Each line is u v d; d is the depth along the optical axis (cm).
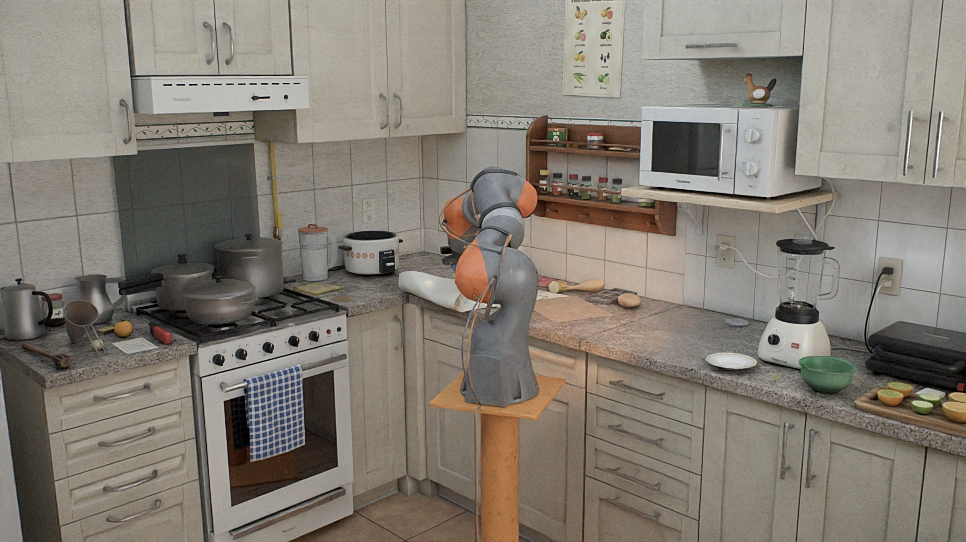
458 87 389.2
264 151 361.6
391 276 377.4
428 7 370.5
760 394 240.8
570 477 303.6
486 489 266.5
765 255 299.7
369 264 372.7
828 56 242.5
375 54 354.6
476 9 381.6
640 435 273.7
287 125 338.3
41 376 255.0
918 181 229.9
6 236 297.0
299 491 323.7
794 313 255.5
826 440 233.0
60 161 305.7
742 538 257.7
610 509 293.6
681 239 323.9
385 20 355.6
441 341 342.8
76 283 315.8
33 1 263.1
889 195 266.9
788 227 292.1
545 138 361.1
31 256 303.6
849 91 239.9
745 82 273.5
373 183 404.0
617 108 335.9
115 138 286.3
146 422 282.0
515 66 370.4
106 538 277.9
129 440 273.2
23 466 285.1
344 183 392.4
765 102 270.7
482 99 387.6
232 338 294.6
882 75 233.0
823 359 243.5
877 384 241.9
